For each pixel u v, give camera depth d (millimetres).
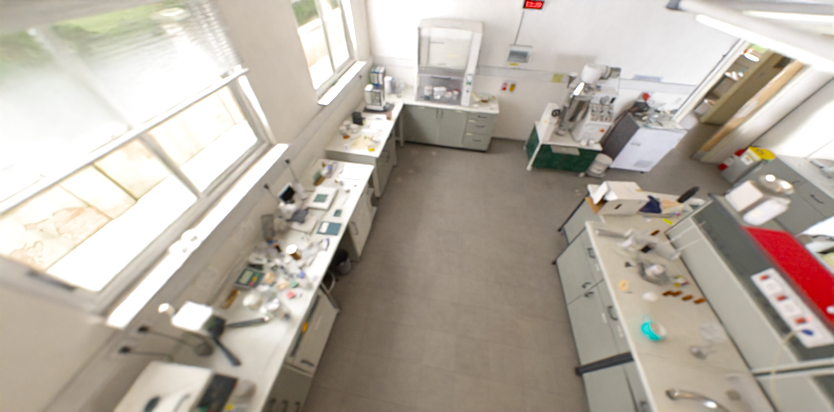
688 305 1948
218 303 1852
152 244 1464
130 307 1303
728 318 1821
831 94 3511
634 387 1713
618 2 3320
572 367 2398
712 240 1998
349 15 3405
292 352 1817
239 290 1923
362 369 2336
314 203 2489
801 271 1521
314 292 1933
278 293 1916
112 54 1114
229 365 1593
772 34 1044
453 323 2638
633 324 1839
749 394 1571
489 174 4313
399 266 3070
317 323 2138
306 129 2687
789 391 1473
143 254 1426
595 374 2100
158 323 1516
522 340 2546
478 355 2443
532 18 3599
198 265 1674
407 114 4351
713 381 1612
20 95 907
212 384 1367
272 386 1549
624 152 4179
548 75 4073
